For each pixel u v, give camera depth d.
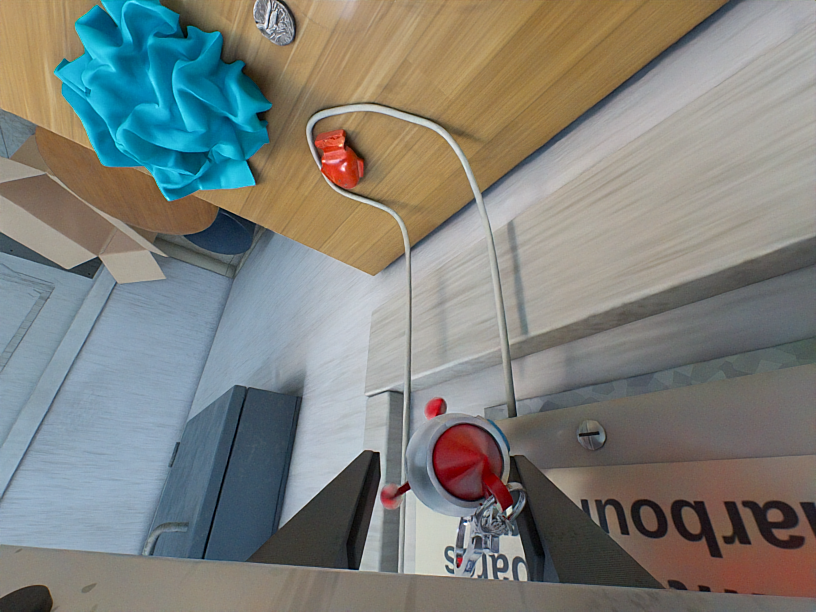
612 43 0.221
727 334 0.162
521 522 0.081
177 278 1.781
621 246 0.186
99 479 1.331
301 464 0.476
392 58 0.232
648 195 0.183
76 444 1.327
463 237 0.354
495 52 0.227
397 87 0.248
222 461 0.453
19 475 1.209
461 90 0.249
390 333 0.346
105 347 1.492
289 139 0.287
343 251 0.415
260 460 0.482
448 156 0.297
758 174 0.148
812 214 0.130
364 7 0.208
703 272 0.153
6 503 1.168
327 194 0.338
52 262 1.568
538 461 0.117
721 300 0.168
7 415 1.313
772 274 0.150
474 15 0.210
